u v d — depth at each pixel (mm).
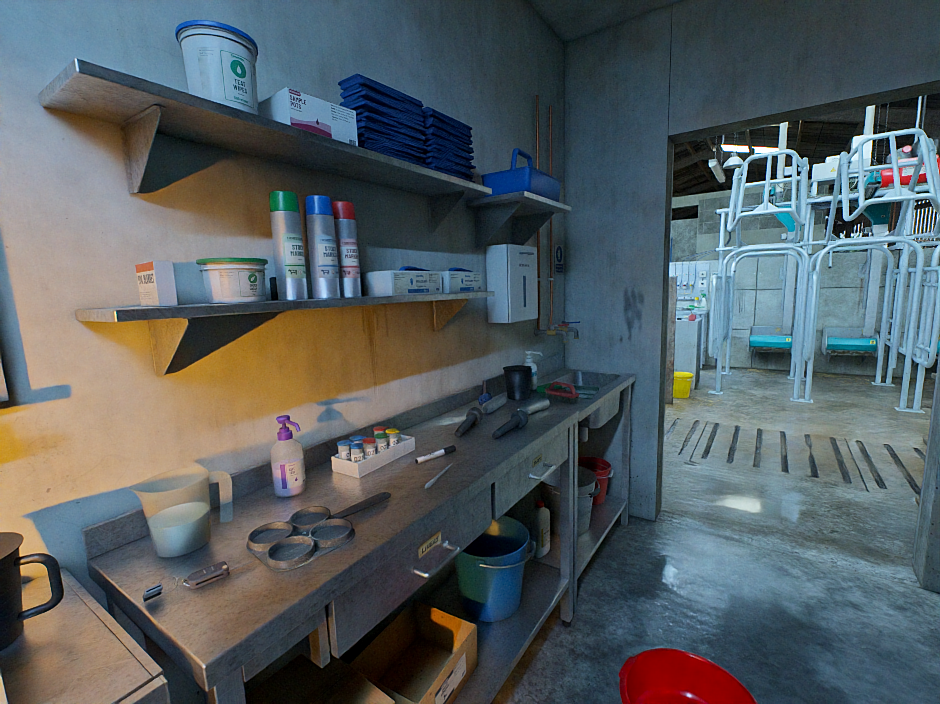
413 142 1297
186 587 733
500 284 1889
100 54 805
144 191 873
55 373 780
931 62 1702
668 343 4892
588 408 1801
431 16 1537
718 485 2983
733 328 6863
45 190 755
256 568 778
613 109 2365
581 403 1853
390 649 1369
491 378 1984
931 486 1911
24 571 761
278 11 1079
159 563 803
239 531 902
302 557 783
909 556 2167
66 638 631
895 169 3599
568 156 2536
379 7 1341
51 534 788
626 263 2442
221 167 990
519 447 1317
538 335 2379
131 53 843
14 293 732
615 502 2475
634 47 2266
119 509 870
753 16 1982
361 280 1346
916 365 5767
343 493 1056
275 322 1120
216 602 695
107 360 840
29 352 751
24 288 741
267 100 990
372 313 1391
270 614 665
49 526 785
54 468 786
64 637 633
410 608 1449
